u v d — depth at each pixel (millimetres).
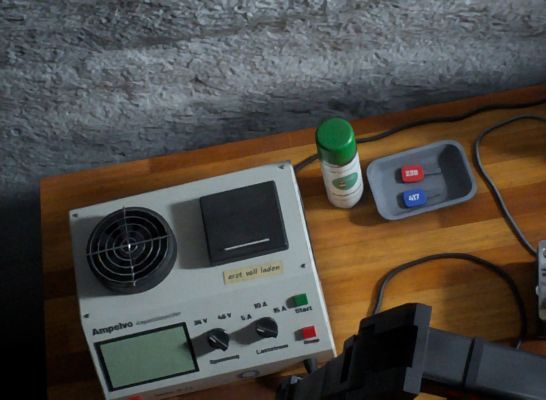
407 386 992
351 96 1694
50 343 1524
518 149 1552
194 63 1546
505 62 1651
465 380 1006
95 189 1622
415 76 1655
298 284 1374
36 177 1807
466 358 1015
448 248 1501
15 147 1700
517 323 1441
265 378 1457
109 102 1614
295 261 1378
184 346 1395
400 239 1517
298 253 1382
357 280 1500
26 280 2147
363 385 1054
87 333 1386
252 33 1491
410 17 1493
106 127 1665
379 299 1477
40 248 2025
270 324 1384
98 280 1406
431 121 1588
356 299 1488
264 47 1533
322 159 1436
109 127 1666
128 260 1383
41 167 1775
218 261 1377
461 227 1512
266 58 1568
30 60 1468
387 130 1596
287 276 1371
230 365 1407
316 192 1568
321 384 1176
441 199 1532
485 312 1454
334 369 1150
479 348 1017
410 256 1504
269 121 1747
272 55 1561
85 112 1626
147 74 1552
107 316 1382
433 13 1490
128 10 1358
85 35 1416
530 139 1556
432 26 1530
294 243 1389
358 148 1590
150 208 1441
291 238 1393
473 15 1514
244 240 1381
